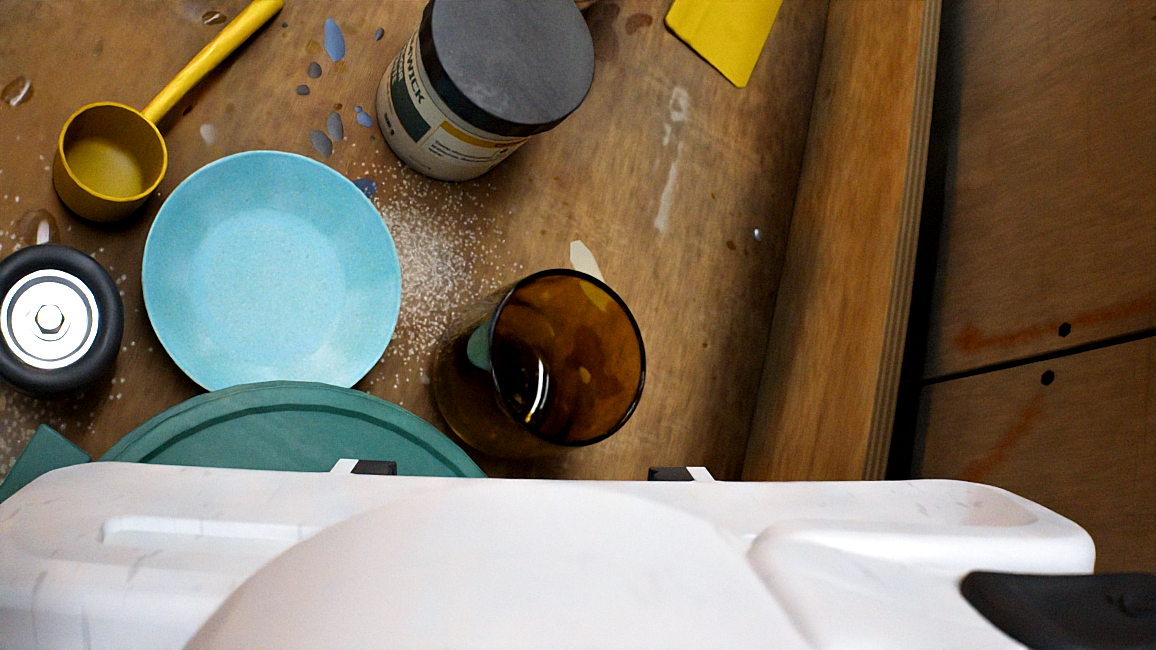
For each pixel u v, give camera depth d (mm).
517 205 510
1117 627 86
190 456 281
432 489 182
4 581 122
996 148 538
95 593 122
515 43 423
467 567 71
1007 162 525
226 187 420
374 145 475
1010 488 436
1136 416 389
